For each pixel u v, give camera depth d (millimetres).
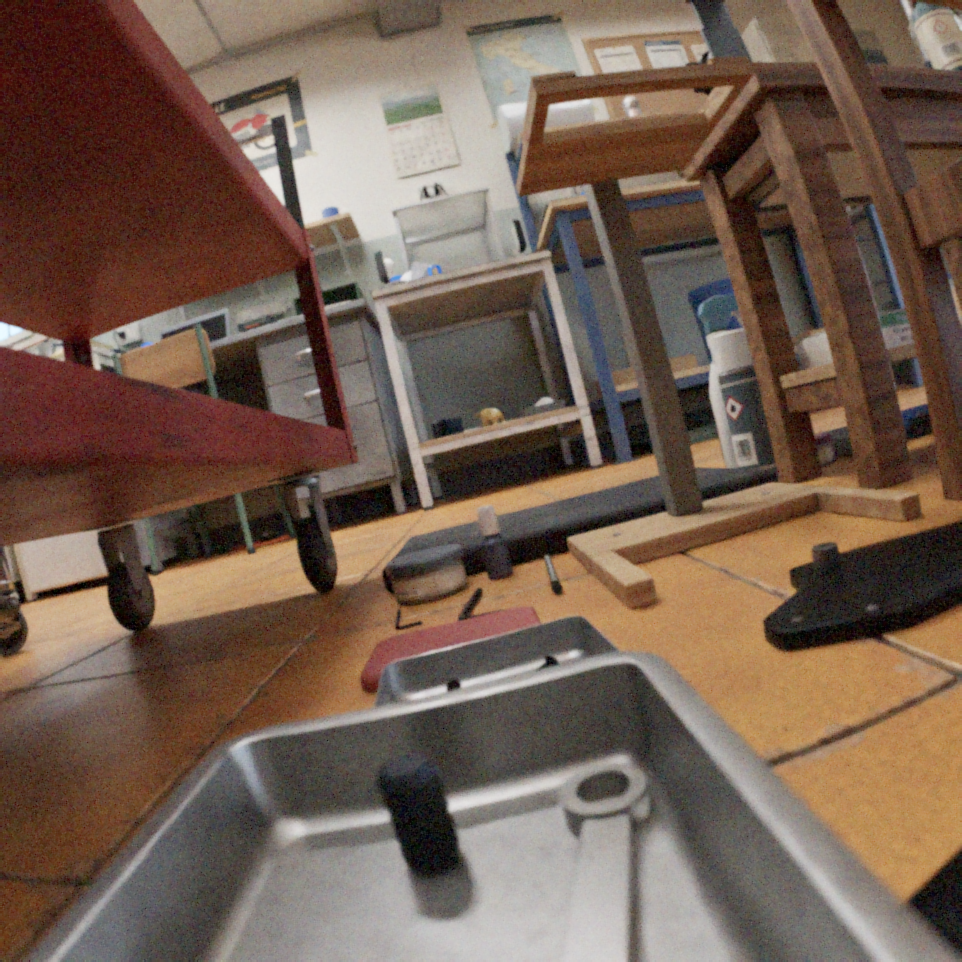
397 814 148
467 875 145
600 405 2029
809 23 368
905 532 349
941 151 537
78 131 365
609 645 260
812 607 257
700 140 487
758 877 94
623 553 488
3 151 343
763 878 92
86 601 1453
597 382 2266
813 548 311
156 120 393
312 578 706
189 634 639
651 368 556
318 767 190
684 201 1897
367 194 2521
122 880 107
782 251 2561
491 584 556
